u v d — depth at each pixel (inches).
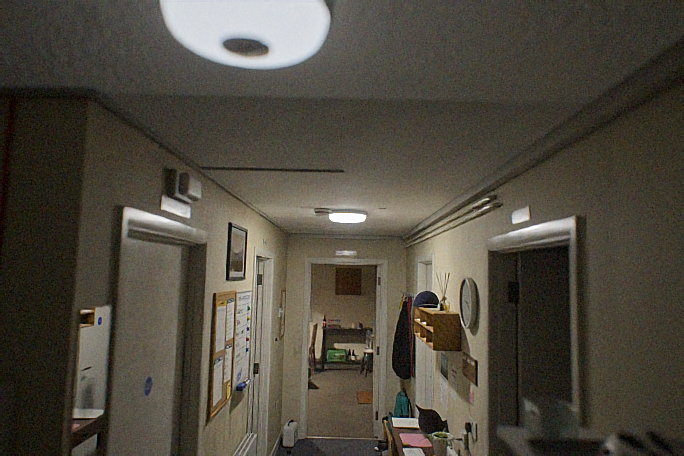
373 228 190.39
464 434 105.43
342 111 55.05
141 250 71.36
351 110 54.64
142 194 64.68
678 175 40.04
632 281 46.12
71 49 41.16
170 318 83.84
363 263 221.54
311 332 378.59
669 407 40.45
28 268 49.34
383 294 219.73
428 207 129.20
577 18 34.30
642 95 42.96
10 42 40.15
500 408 89.07
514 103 51.19
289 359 217.73
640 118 45.47
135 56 42.20
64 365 48.39
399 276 220.84
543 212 67.53
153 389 77.11
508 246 81.89
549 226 64.03
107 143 55.01
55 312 48.90
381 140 66.43
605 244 51.10
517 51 39.49
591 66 41.91
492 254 92.22
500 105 51.88
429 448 117.43
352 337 377.98
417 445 118.92
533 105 51.63
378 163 80.07
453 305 122.64
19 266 49.36
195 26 31.32
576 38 37.13
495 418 89.37
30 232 49.68
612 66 41.80
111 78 47.20
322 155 75.64
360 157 76.31
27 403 48.07
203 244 93.62
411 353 183.32
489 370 90.54
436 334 113.56
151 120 60.13
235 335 118.97
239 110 55.59
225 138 67.39
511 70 43.11
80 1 33.72
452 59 41.23
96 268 53.26
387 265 220.78
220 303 104.33
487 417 90.07
